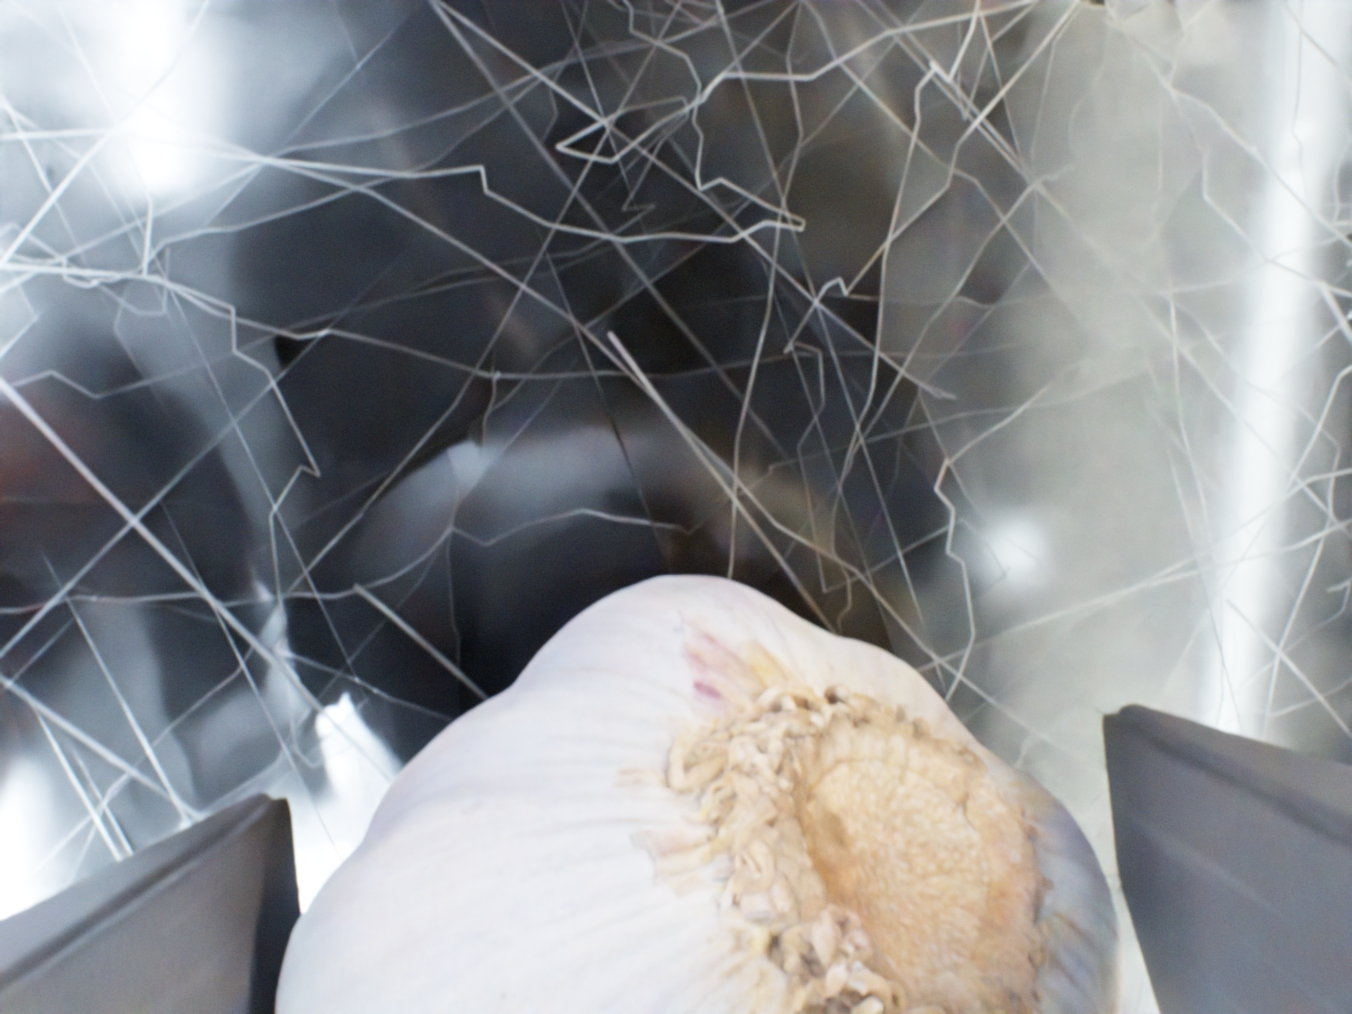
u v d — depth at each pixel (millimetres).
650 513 125
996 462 128
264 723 127
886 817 99
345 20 111
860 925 87
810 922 87
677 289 120
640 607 110
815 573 129
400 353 119
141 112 112
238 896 99
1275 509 132
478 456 122
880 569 129
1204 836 91
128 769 127
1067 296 124
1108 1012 105
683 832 91
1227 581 134
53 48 110
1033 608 132
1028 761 137
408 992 90
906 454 127
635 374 122
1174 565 133
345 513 122
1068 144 120
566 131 116
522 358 120
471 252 117
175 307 116
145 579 122
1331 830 75
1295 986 80
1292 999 81
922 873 97
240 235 115
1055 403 127
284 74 112
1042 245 123
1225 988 90
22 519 119
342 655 126
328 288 117
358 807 130
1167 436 129
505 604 126
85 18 109
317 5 111
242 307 117
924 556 130
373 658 126
